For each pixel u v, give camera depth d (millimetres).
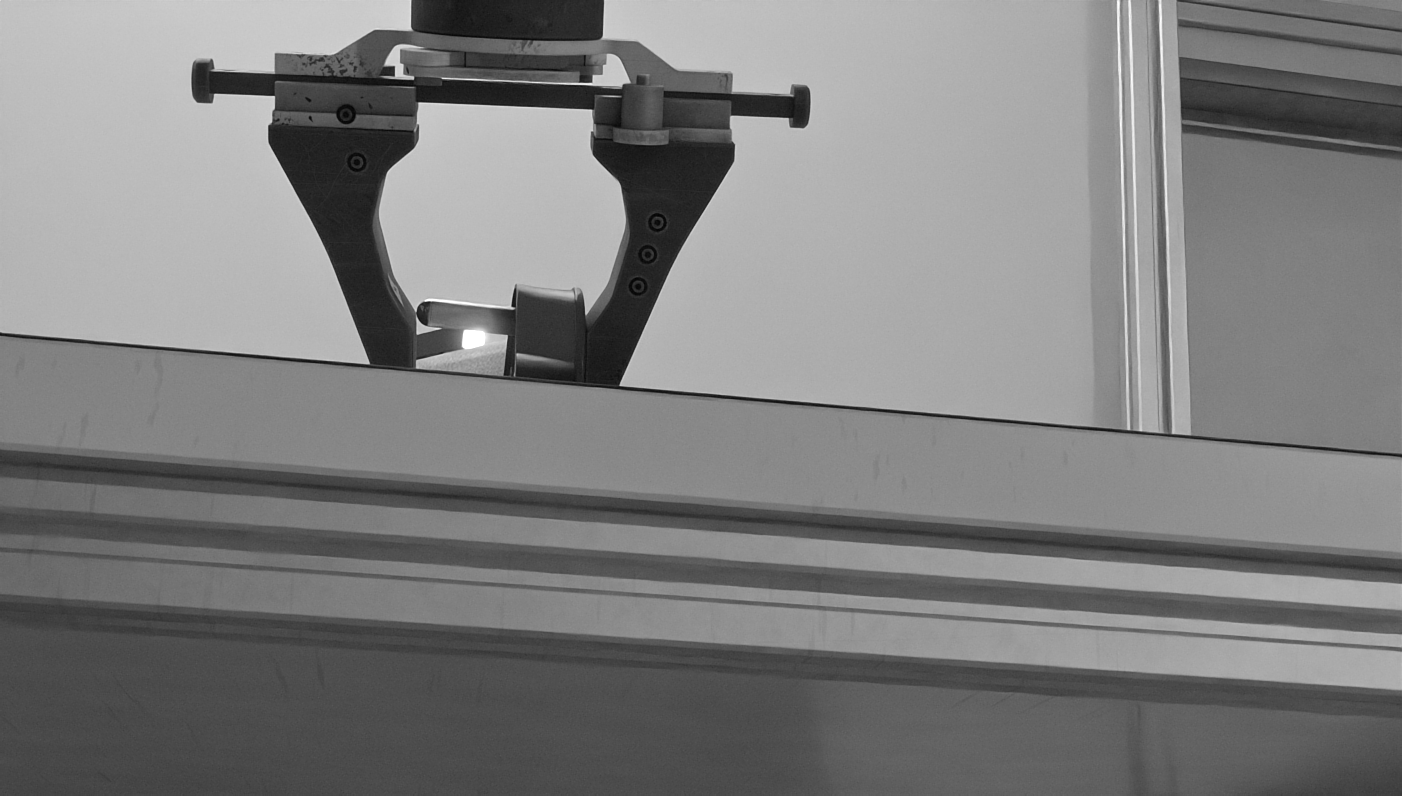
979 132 1551
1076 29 1592
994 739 871
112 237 1414
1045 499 527
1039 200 1542
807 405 525
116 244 1413
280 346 1411
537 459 508
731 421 519
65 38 1452
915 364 1486
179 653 745
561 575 519
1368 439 1943
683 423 517
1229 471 538
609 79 1513
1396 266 2005
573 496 510
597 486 508
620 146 588
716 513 521
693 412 518
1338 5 2070
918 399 1478
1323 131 2019
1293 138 2025
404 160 1467
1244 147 2011
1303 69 2051
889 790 1052
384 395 506
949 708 798
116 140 1436
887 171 1528
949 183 1534
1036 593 536
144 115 1444
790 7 1556
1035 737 862
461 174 1471
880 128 1538
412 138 582
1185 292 1495
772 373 1466
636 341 602
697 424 517
